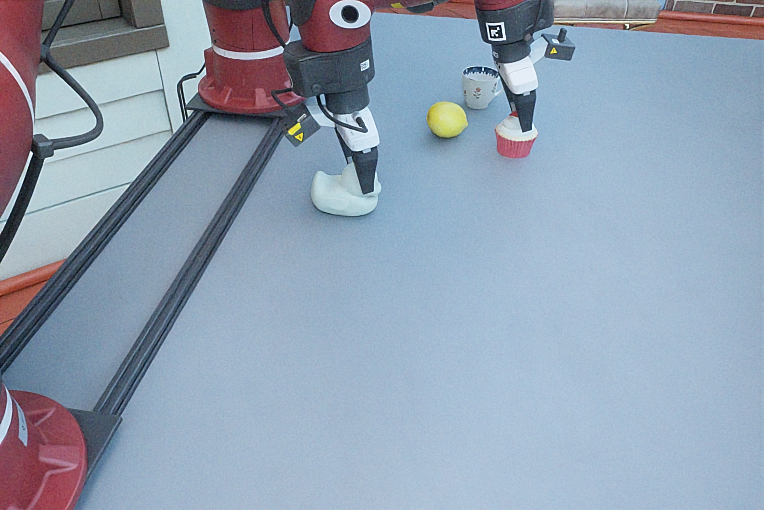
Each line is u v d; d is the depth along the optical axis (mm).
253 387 680
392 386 684
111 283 803
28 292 1834
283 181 991
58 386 676
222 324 751
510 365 709
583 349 729
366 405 664
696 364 715
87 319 754
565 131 1131
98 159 1800
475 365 708
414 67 1337
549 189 985
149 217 912
